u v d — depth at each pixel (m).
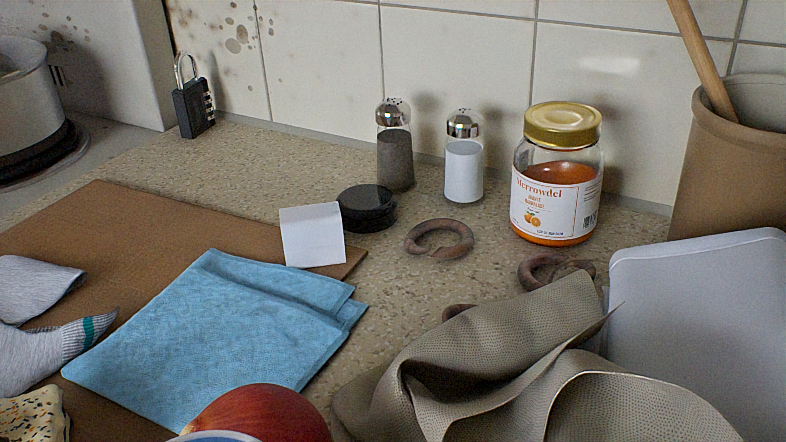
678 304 0.355
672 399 0.272
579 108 0.537
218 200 0.648
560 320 0.371
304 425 0.333
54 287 0.515
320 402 0.425
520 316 0.369
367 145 0.726
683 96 0.539
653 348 0.328
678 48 0.523
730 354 0.311
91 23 0.785
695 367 0.312
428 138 0.685
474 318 0.365
